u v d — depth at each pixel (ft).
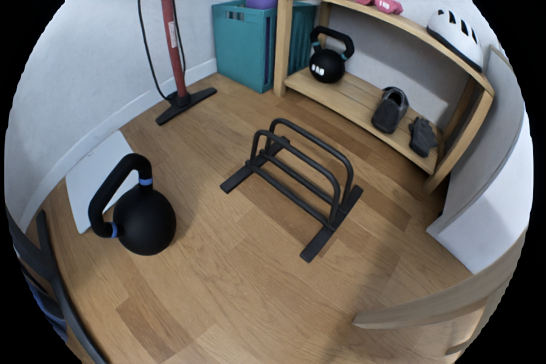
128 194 1.278
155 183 1.873
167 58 2.352
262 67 2.412
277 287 1.396
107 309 1.112
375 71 2.494
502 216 0.701
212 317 1.238
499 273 0.209
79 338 0.683
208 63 2.891
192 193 1.829
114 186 1.011
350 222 1.705
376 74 2.512
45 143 1.421
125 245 1.213
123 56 1.841
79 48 1.259
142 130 2.304
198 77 2.919
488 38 0.706
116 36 1.589
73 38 1.086
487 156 0.925
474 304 0.276
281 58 2.260
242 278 1.428
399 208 1.779
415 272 1.401
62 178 1.835
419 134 1.918
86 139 1.982
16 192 0.976
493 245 0.817
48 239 1.248
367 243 1.590
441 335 0.936
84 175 1.790
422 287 1.307
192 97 2.589
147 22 1.784
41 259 0.862
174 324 1.167
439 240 1.525
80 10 0.873
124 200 1.236
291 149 1.379
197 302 1.295
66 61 1.195
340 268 1.476
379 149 2.214
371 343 1.083
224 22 2.274
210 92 2.651
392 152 2.199
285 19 1.867
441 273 1.351
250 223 1.688
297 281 1.423
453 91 1.767
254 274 1.449
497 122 0.811
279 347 1.122
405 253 1.516
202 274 1.426
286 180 1.939
